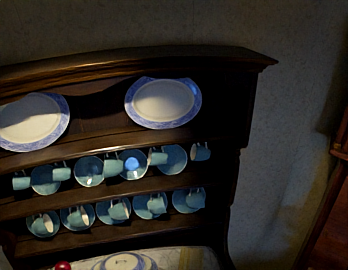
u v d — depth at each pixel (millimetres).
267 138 1117
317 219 1275
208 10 678
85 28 649
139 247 1385
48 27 621
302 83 928
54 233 1154
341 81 936
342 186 1075
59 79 565
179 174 1071
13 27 599
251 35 759
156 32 705
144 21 672
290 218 1566
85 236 1149
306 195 1445
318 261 1434
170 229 1185
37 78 535
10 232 1067
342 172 1043
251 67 647
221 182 1047
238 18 709
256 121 1042
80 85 608
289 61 849
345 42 811
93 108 833
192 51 636
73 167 987
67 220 1142
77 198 972
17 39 622
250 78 691
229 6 677
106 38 686
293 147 1178
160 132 877
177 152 1042
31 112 762
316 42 800
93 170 1007
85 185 1019
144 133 872
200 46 720
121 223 1208
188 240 1420
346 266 1357
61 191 1011
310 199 1477
